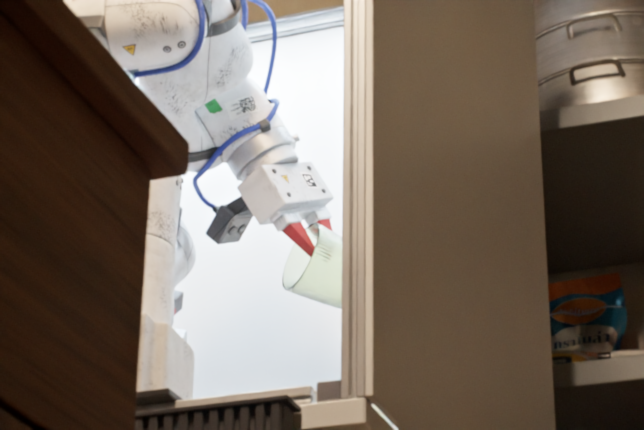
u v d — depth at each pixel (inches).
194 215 85.60
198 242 84.80
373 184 52.96
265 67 88.05
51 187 26.07
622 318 96.61
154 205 58.53
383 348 51.45
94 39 27.19
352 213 52.87
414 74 59.75
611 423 84.97
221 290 83.11
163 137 29.30
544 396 72.81
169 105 70.04
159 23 63.69
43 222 25.66
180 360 55.80
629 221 96.15
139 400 52.60
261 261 83.03
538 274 75.39
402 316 53.90
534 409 70.53
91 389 26.39
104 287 27.34
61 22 26.14
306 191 72.58
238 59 70.12
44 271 25.47
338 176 83.59
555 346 97.08
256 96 72.92
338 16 86.83
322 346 79.82
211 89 70.21
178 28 63.72
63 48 26.38
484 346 63.79
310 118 85.68
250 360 80.85
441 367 57.50
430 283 57.72
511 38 77.33
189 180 86.64
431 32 63.02
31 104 25.83
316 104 85.92
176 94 69.70
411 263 55.81
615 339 96.09
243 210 73.66
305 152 84.89
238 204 73.77
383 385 50.90
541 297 75.28
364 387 49.96
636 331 100.12
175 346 55.50
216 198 85.57
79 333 26.27
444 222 60.76
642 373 79.52
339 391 50.24
